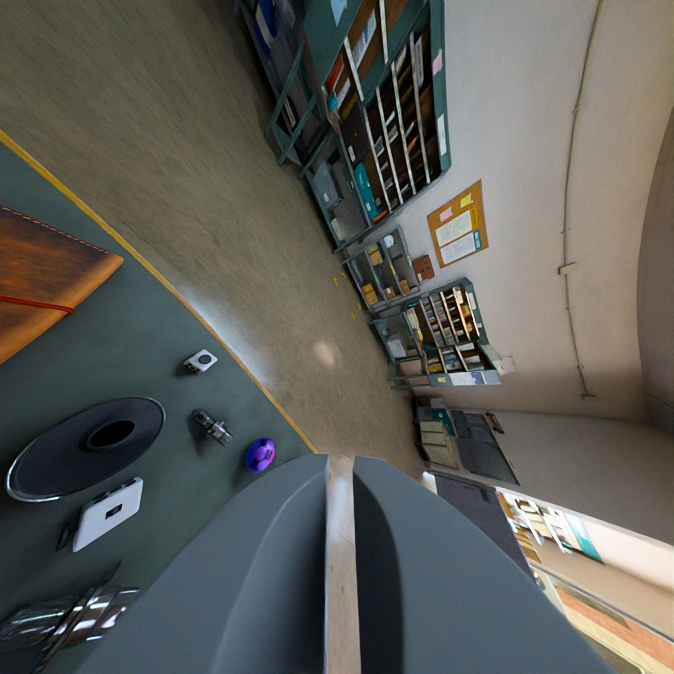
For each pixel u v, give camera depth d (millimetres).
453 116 2345
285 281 1799
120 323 295
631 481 2969
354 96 2273
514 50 2121
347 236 3179
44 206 291
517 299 2951
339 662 1299
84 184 923
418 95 2216
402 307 3314
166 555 283
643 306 2625
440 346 3540
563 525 5156
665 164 2151
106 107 1103
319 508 60
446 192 2614
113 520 236
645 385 3089
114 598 236
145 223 1024
